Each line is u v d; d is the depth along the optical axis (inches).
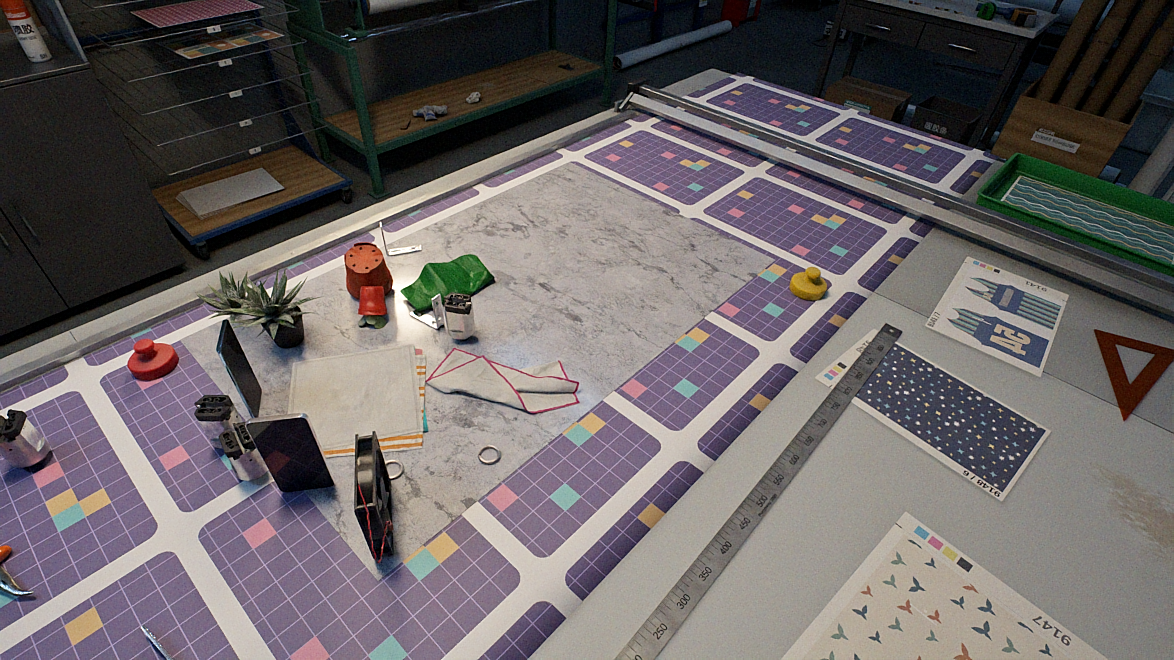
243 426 32.98
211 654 27.22
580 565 31.11
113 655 26.98
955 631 29.25
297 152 126.85
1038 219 56.32
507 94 142.39
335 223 53.94
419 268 49.37
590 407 39.03
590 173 62.61
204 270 104.06
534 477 34.97
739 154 67.38
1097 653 28.66
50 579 29.39
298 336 41.76
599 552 31.68
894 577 31.22
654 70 187.09
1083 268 50.18
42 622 27.88
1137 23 109.02
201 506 32.72
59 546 30.67
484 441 36.70
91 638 27.47
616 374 41.31
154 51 104.83
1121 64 113.16
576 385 39.58
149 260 96.97
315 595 29.42
